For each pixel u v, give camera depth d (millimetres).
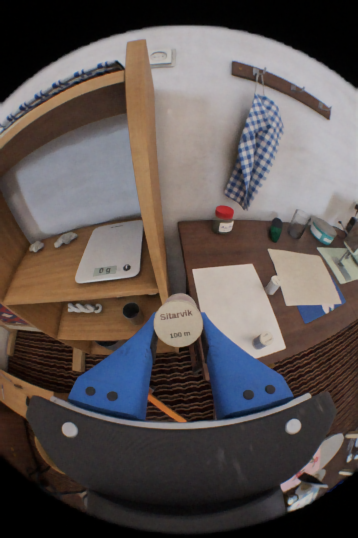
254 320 316
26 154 166
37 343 889
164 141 312
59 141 216
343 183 383
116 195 422
